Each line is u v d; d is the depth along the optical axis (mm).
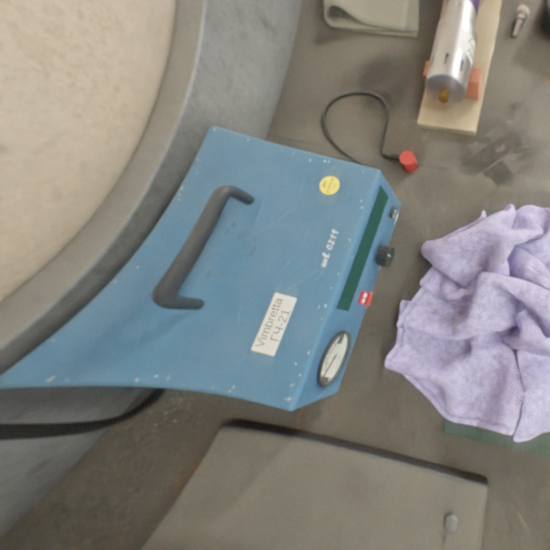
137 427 436
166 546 388
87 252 375
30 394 382
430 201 482
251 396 328
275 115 523
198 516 390
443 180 489
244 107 473
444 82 432
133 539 415
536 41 532
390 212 432
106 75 390
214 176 380
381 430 419
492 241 391
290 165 380
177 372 337
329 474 389
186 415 435
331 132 513
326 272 352
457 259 419
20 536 424
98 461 432
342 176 375
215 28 440
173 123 405
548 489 398
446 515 375
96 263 374
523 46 531
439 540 371
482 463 406
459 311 418
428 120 497
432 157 497
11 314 364
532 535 390
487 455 408
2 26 358
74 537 420
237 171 381
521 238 387
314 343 337
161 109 409
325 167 378
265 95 503
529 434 372
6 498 410
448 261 418
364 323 448
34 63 365
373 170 375
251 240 363
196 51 423
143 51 410
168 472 424
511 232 382
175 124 406
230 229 366
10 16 361
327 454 393
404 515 377
